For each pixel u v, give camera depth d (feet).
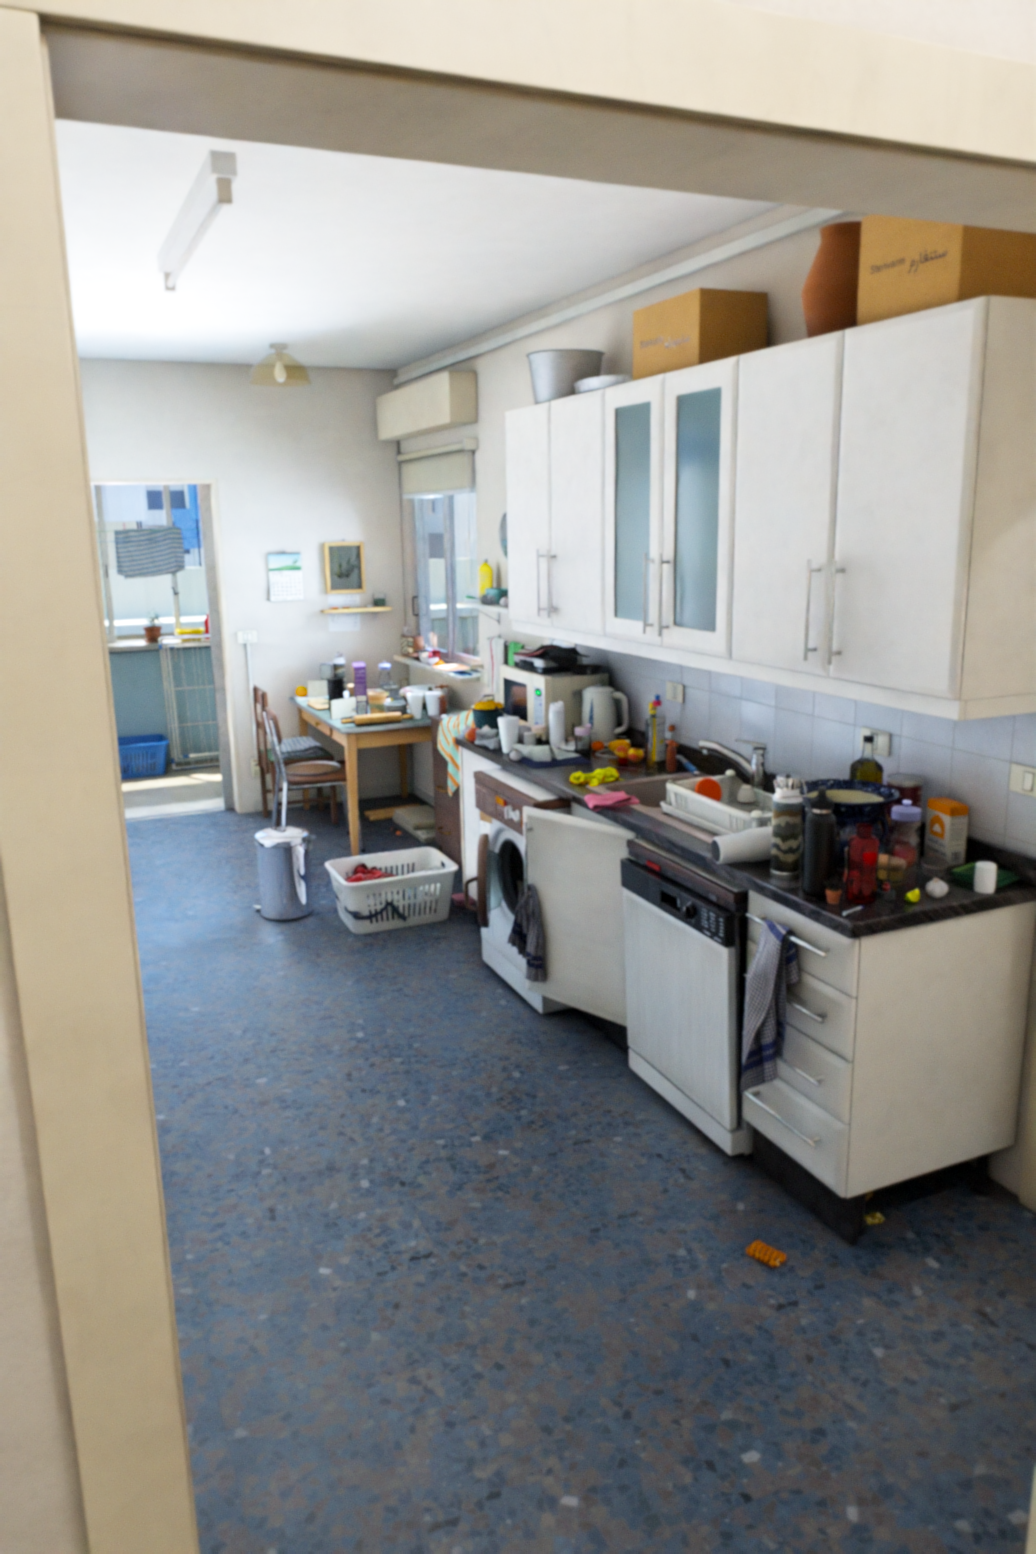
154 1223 2.399
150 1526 2.542
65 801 2.151
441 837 20.120
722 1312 8.556
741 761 12.261
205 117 2.343
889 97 2.582
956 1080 9.398
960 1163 10.455
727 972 10.022
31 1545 2.474
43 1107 2.252
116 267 13.614
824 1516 6.797
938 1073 9.290
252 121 2.372
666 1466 7.176
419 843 21.202
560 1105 11.623
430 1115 11.475
